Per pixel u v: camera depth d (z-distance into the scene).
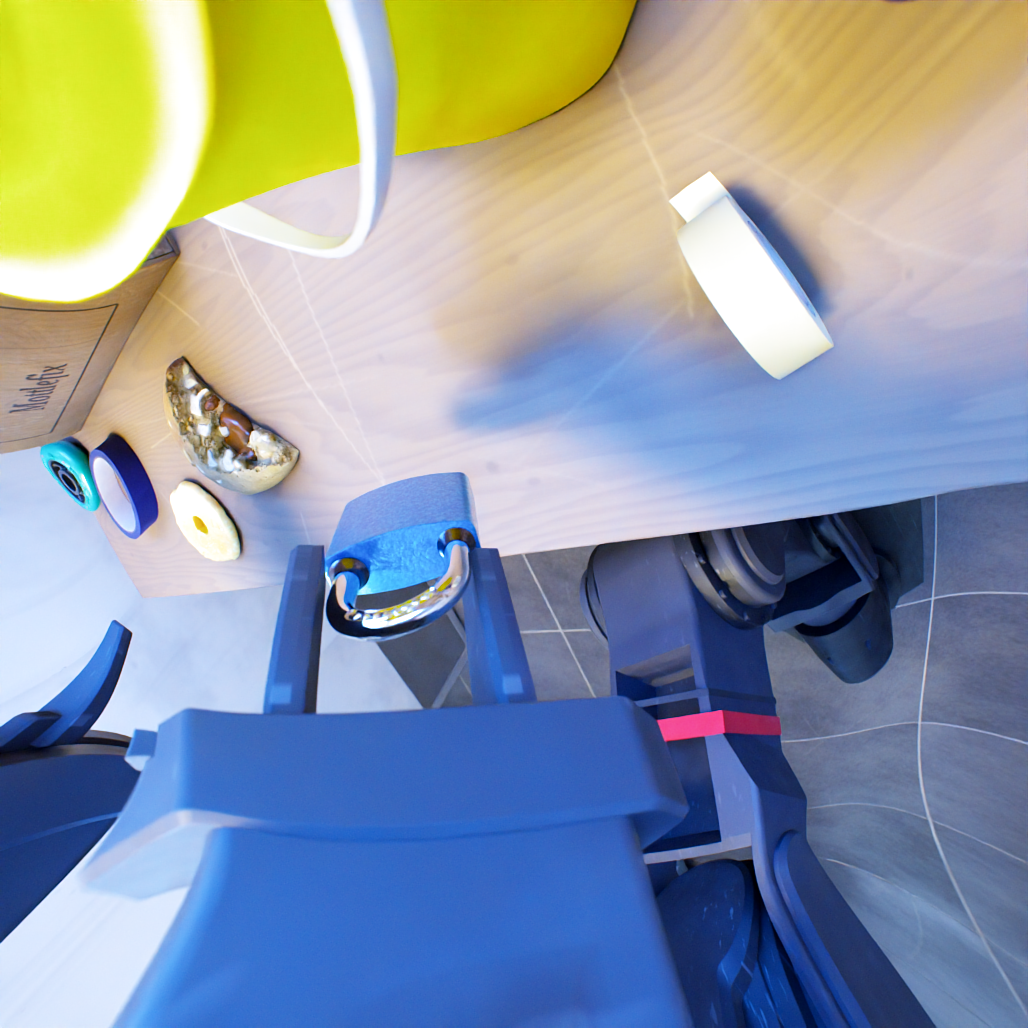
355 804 0.086
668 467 0.228
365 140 0.057
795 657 1.282
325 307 0.247
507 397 0.238
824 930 0.301
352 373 0.263
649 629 0.472
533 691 0.123
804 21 0.131
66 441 0.437
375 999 0.065
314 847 0.079
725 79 0.138
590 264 0.193
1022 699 1.091
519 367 0.228
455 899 0.078
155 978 0.066
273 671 0.114
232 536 0.379
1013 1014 1.797
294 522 0.353
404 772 0.092
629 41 0.141
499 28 0.080
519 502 0.271
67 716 0.213
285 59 0.054
